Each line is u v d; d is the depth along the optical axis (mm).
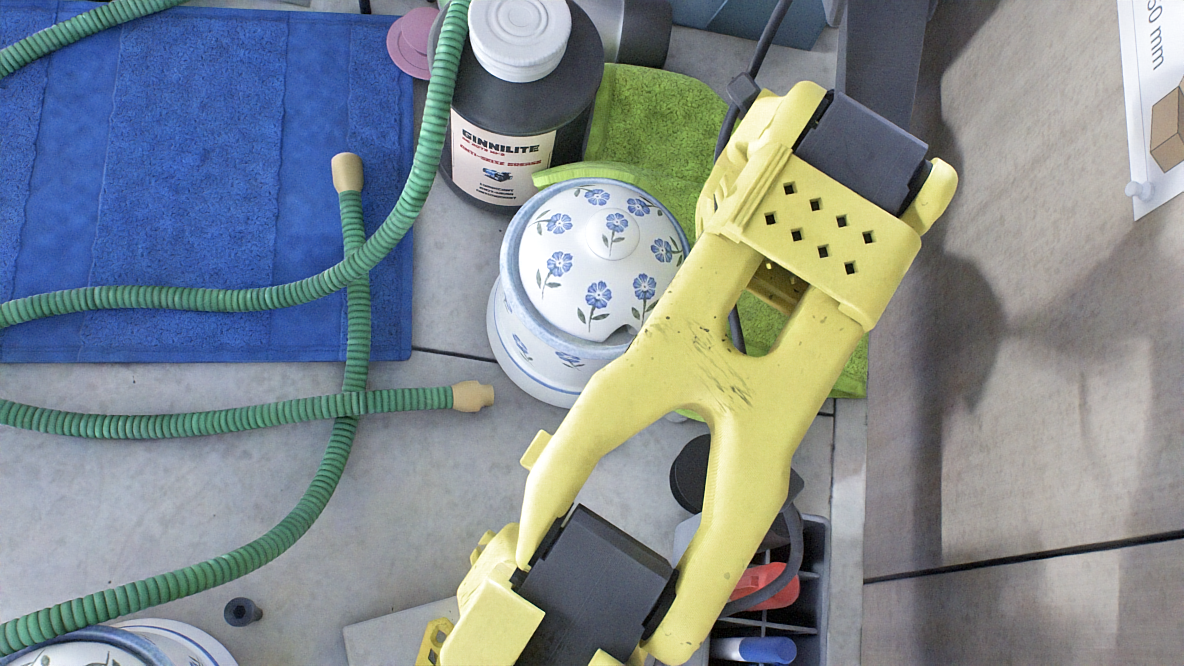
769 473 237
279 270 507
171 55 538
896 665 577
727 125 304
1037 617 442
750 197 241
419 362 506
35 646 360
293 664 450
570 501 235
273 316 498
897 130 252
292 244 512
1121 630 384
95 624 362
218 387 487
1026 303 496
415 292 519
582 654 227
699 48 598
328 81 548
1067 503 433
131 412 476
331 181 528
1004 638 466
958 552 524
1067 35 500
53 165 507
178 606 451
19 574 445
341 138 537
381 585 467
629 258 419
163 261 499
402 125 545
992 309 531
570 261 418
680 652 230
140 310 489
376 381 499
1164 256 395
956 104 623
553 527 233
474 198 532
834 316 246
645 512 497
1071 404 443
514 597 224
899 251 242
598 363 446
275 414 465
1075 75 486
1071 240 465
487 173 499
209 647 435
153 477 468
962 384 552
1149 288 401
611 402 238
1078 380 440
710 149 542
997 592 479
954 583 523
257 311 498
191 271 499
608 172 458
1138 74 432
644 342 242
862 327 247
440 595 469
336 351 497
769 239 240
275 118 535
